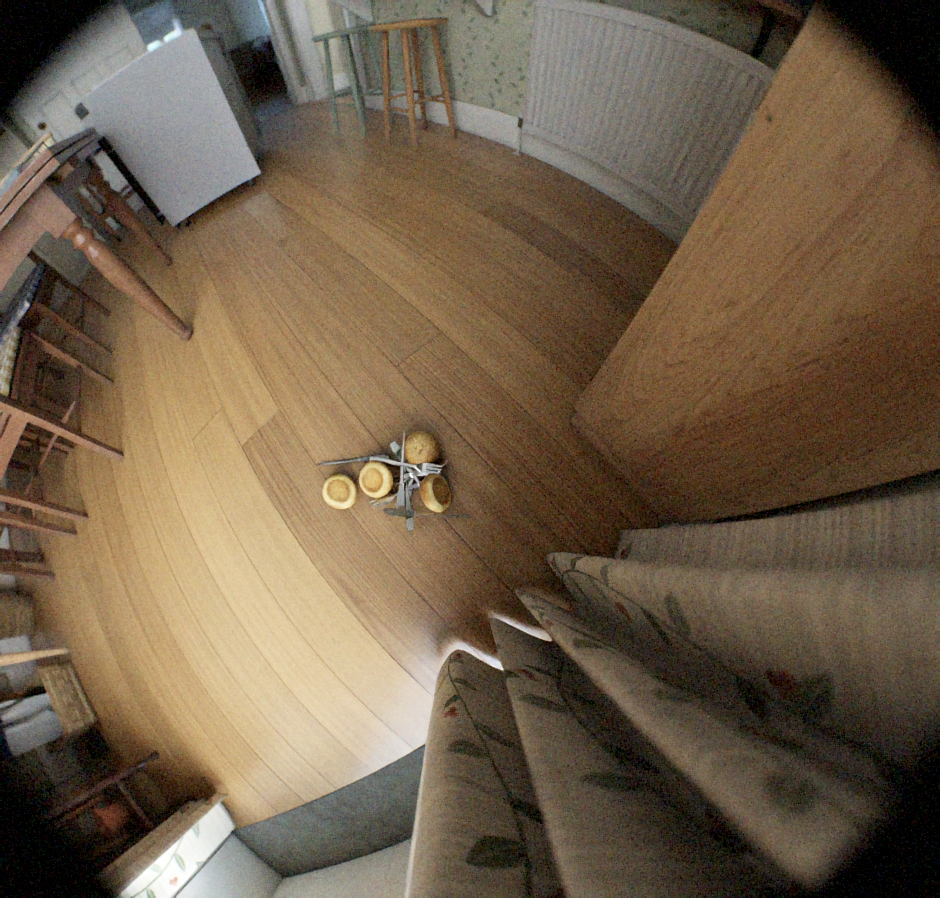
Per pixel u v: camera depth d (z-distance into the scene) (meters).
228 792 0.423
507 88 0.817
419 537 0.659
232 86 0.740
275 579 0.627
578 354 0.770
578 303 0.815
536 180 1.000
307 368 0.764
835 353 0.153
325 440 0.713
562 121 0.765
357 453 0.705
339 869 0.341
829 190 0.082
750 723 0.110
